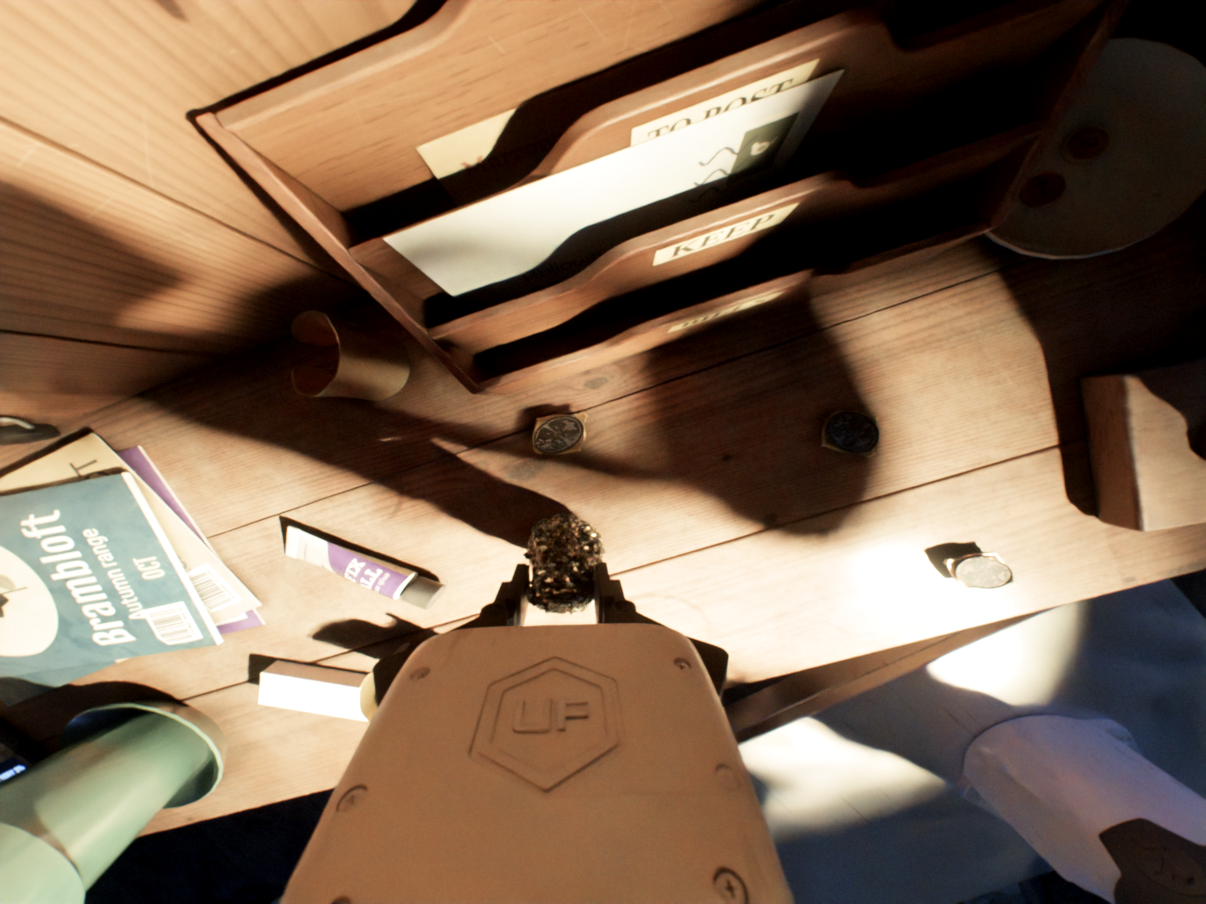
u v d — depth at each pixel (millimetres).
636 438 256
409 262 143
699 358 244
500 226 134
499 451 261
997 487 253
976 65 129
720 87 103
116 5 79
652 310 231
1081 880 298
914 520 260
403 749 86
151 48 88
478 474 265
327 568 271
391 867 64
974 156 145
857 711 377
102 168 112
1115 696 362
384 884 62
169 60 91
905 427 248
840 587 271
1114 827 289
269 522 279
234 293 188
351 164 121
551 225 141
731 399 248
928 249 181
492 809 73
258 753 322
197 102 102
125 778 265
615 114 103
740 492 261
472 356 214
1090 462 246
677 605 279
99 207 121
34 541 263
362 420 261
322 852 67
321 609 292
